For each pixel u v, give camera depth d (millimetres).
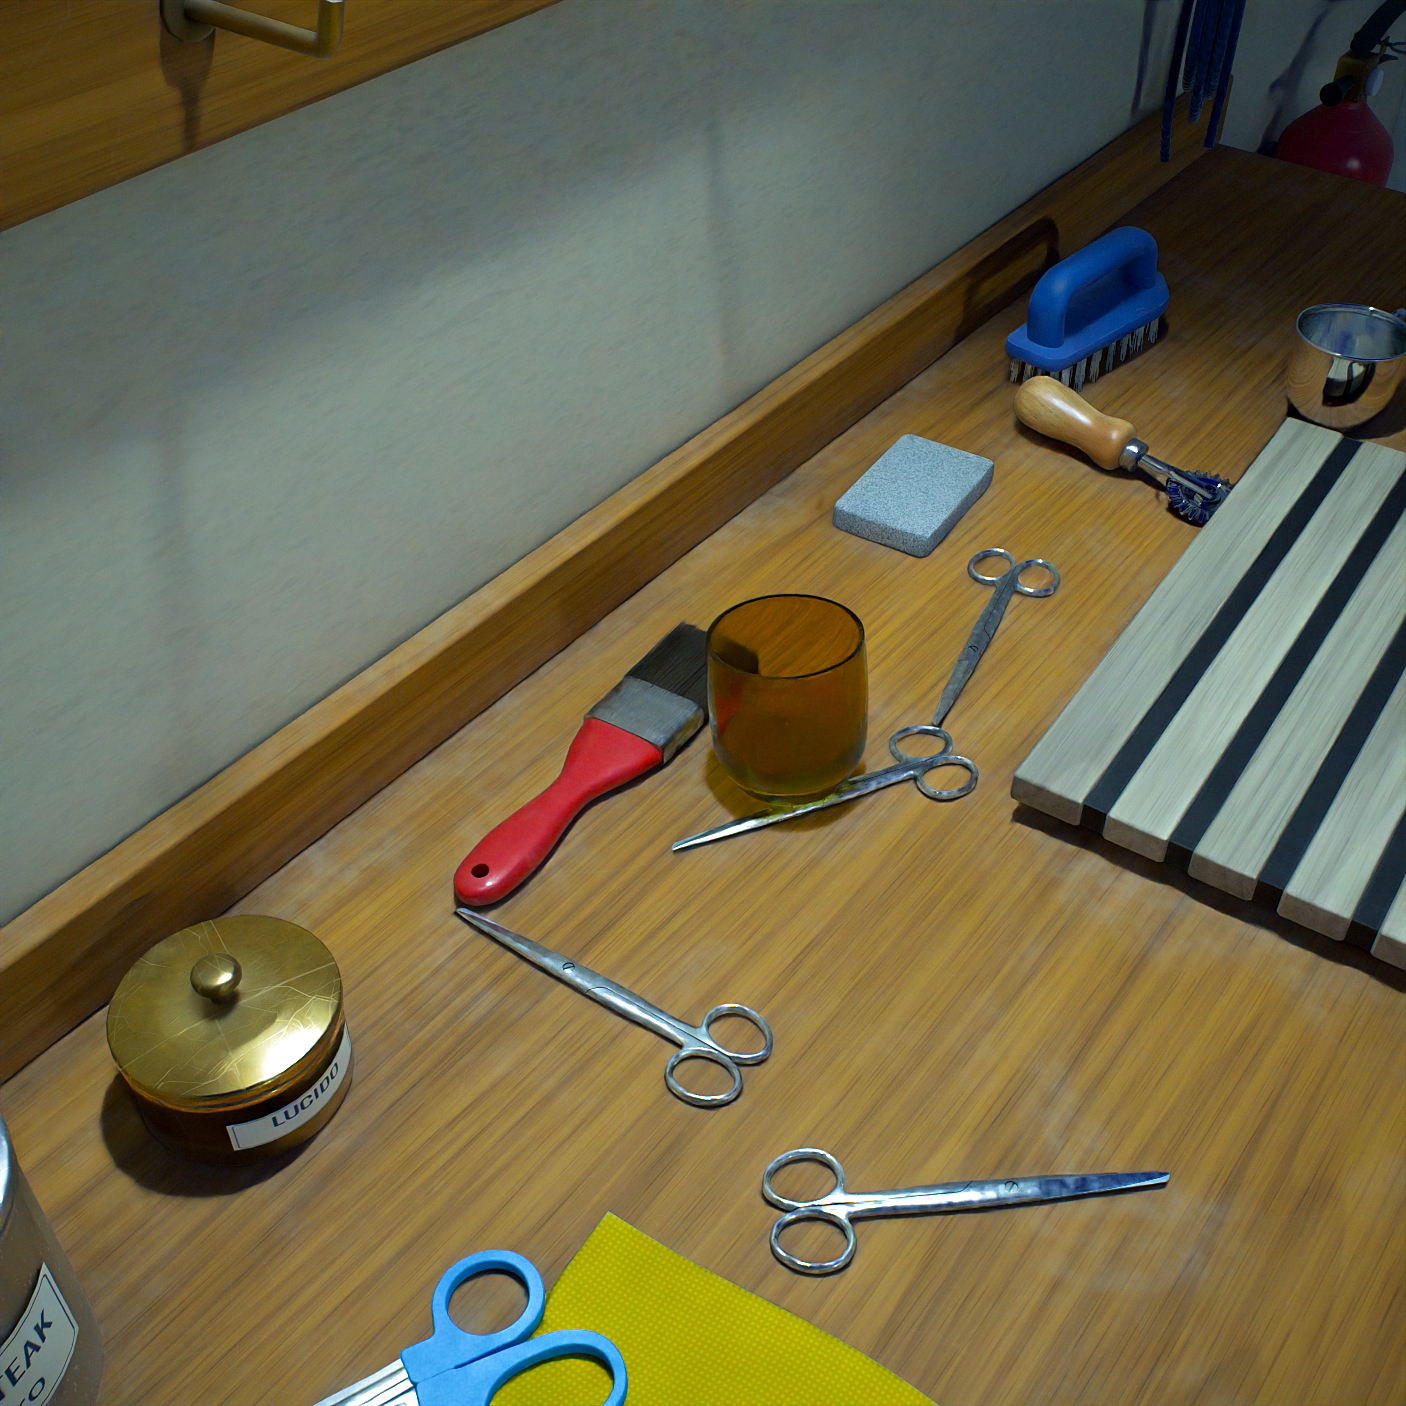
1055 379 1112
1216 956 743
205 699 724
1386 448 1008
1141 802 775
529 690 880
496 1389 587
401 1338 605
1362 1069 696
